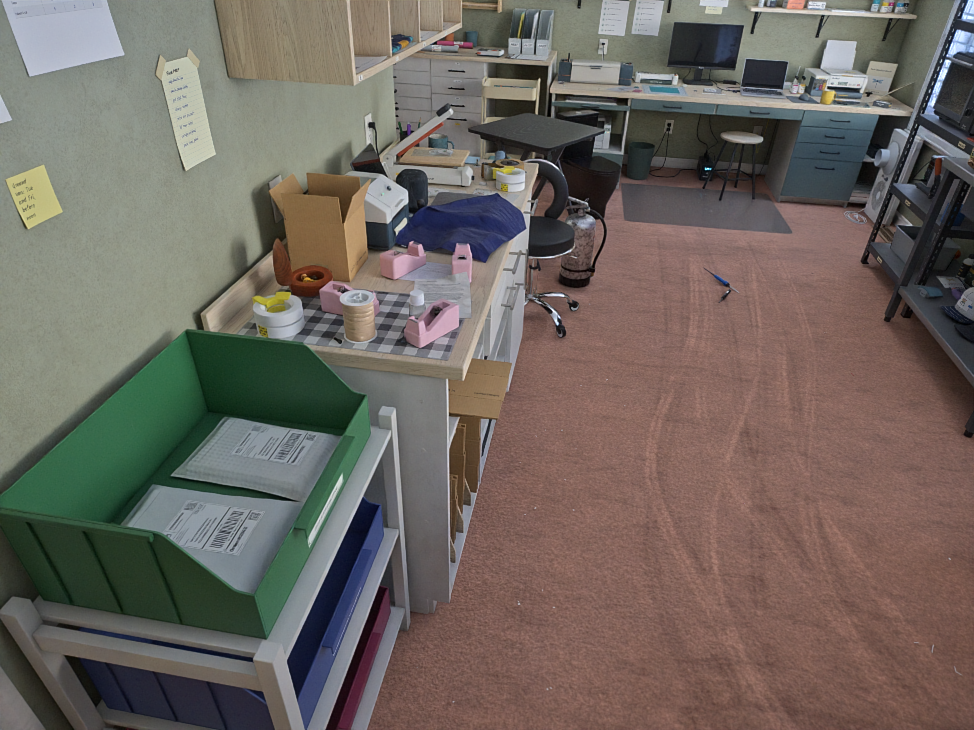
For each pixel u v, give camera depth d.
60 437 1.090
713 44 5.037
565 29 5.318
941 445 2.632
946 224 3.237
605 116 5.268
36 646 1.024
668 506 2.300
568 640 1.848
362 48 1.648
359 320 1.414
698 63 5.111
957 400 2.901
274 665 0.933
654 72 5.386
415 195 2.080
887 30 4.956
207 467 1.268
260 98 1.602
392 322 1.527
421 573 1.803
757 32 5.108
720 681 1.759
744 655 1.826
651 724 1.657
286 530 1.151
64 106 1.019
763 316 3.504
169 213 1.305
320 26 1.360
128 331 1.226
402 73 5.151
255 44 1.402
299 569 1.095
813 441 2.628
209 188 1.432
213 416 1.443
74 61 1.025
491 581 2.009
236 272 1.585
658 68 5.365
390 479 1.519
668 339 3.270
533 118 3.989
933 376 3.060
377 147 2.503
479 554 2.095
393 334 1.482
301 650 1.328
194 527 1.126
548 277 3.826
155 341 1.308
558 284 3.752
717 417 2.742
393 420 1.428
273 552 1.108
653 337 3.282
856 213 4.911
